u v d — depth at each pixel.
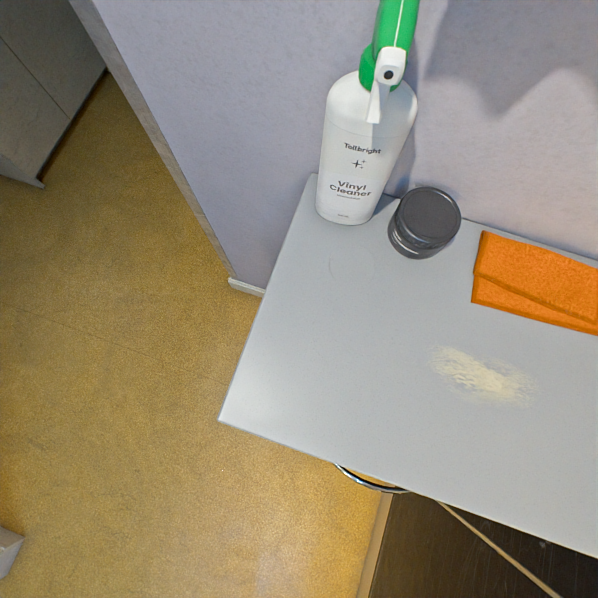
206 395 1.171
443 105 0.301
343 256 0.422
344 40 0.275
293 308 0.404
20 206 1.352
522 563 0.463
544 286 0.410
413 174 0.398
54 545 1.045
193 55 0.339
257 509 1.081
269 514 1.077
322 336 0.396
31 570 1.026
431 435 0.369
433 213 0.383
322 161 0.337
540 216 0.392
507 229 0.435
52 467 1.103
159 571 1.031
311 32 0.278
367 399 0.378
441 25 0.242
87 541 1.049
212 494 1.090
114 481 1.095
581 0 0.204
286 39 0.290
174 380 1.183
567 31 0.221
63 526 1.059
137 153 1.426
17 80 1.131
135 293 1.263
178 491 1.090
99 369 1.188
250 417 0.371
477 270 0.413
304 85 0.330
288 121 0.384
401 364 0.389
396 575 0.806
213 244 0.897
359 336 0.396
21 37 1.100
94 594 1.013
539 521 0.348
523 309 0.404
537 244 0.431
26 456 1.110
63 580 1.021
